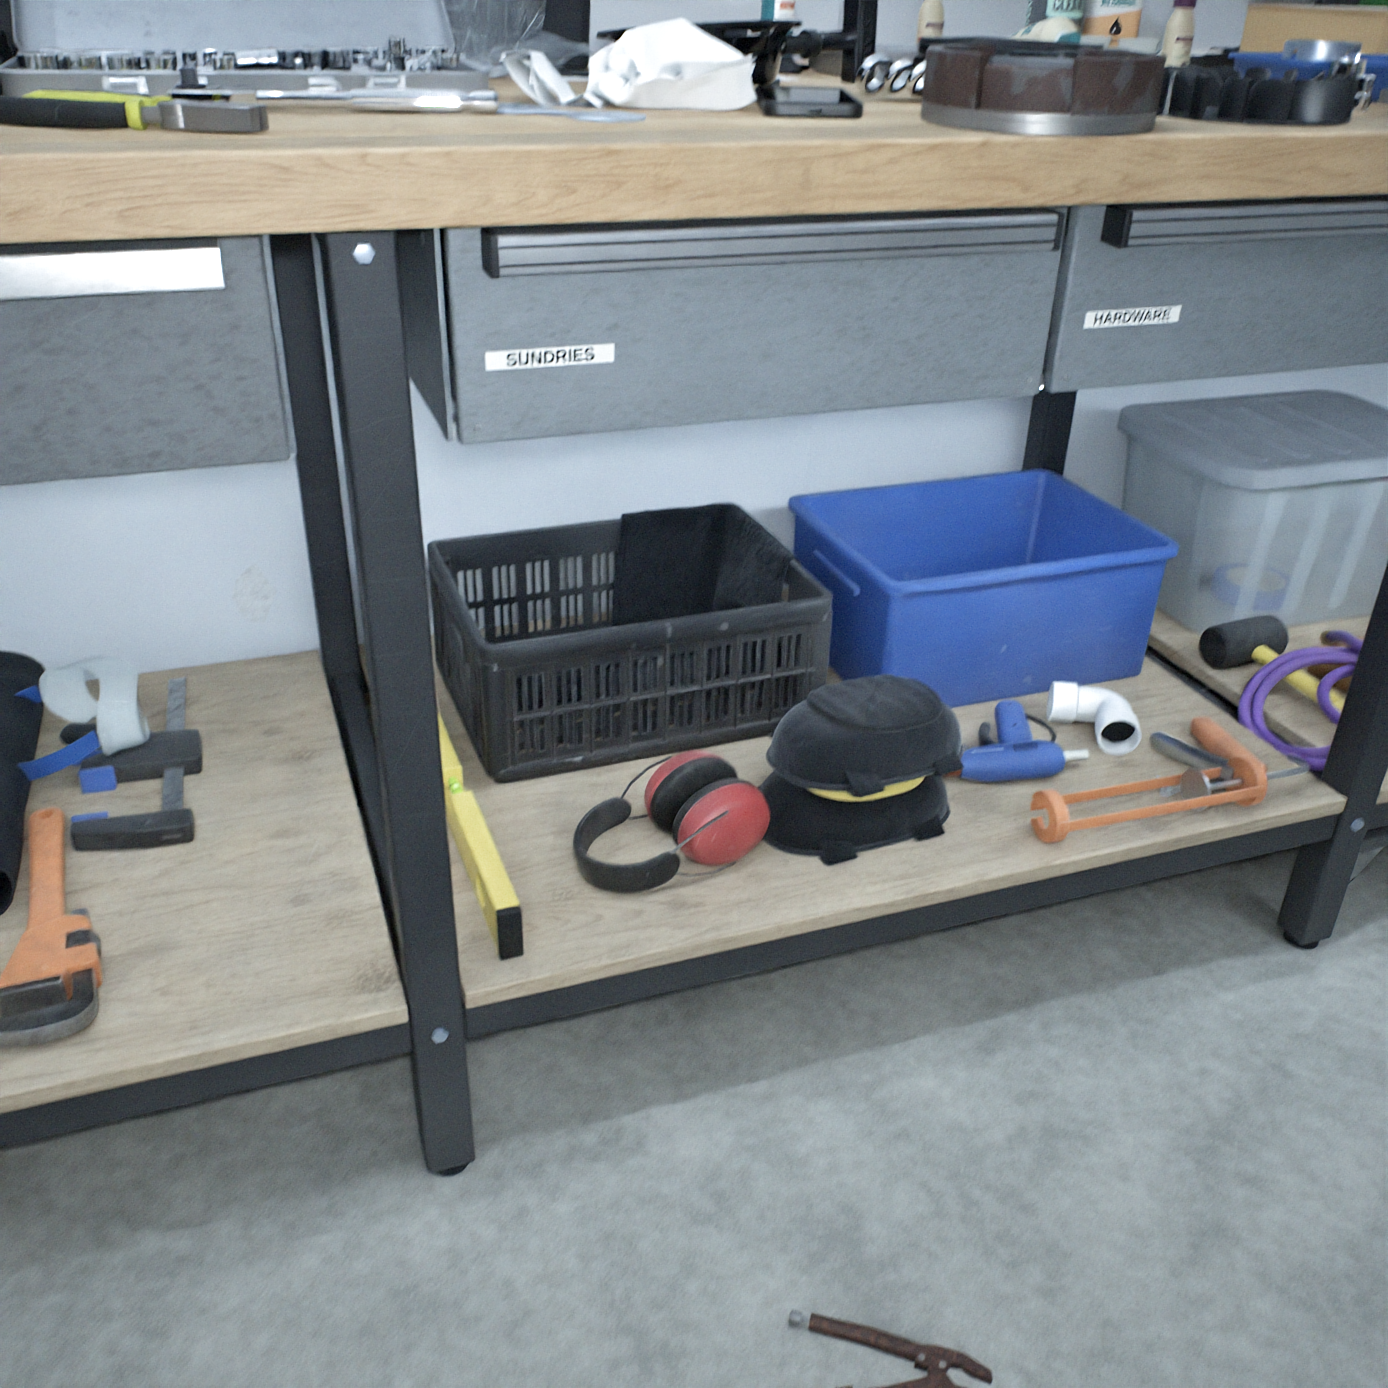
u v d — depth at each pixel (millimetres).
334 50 1010
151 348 783
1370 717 1383
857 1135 1280
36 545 1532
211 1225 1171
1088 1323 1108
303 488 1525
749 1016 1421
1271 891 1640
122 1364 1054
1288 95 987
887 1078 1347
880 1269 1149
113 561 1572
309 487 1526
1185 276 1015
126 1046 1059
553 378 878
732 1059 1365
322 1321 1092
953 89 914
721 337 906
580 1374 1056
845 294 923
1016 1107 1317
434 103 909
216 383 805
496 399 871
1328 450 1701
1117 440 2011
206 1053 1058
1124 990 1473
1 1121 1027
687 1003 1437
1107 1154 1267
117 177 709
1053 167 899
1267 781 1453
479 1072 1340
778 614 1424
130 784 1391
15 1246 1147
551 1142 1263
